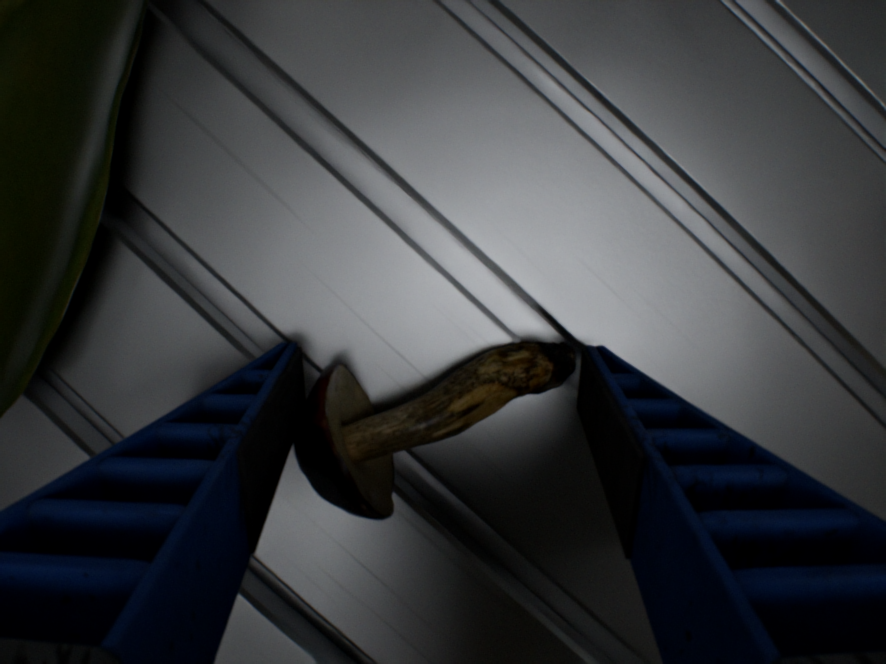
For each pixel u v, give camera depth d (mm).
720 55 161
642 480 109
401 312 166
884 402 177
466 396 148
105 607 81
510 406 167
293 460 169
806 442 166
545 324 178
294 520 170
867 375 174
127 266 167
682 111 162
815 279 164
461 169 164
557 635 170
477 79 163
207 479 98
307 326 167
